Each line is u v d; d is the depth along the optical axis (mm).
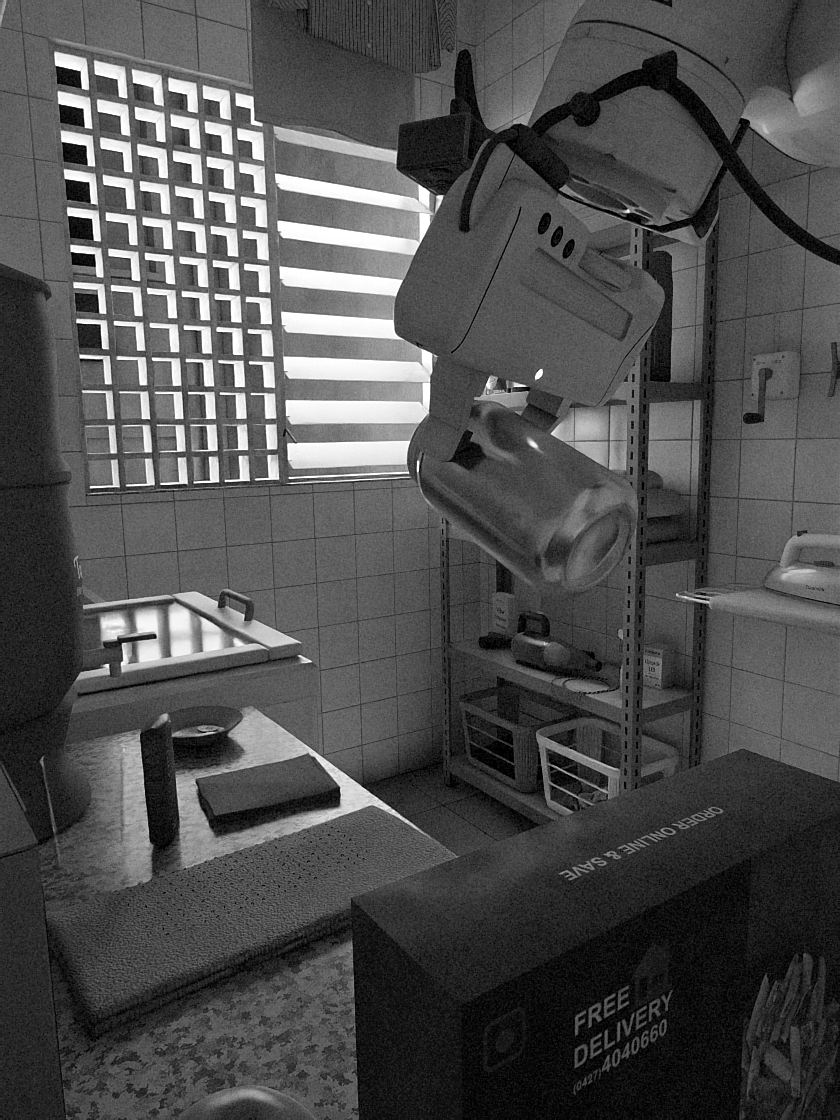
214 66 2293
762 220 1936
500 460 368
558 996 231
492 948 233
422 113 2682
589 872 272
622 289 374
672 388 2001
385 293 2716
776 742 2045
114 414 2281
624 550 376
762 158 1921
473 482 374
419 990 227
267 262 2478
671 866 275
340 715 2777
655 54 318
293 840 706
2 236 2051
